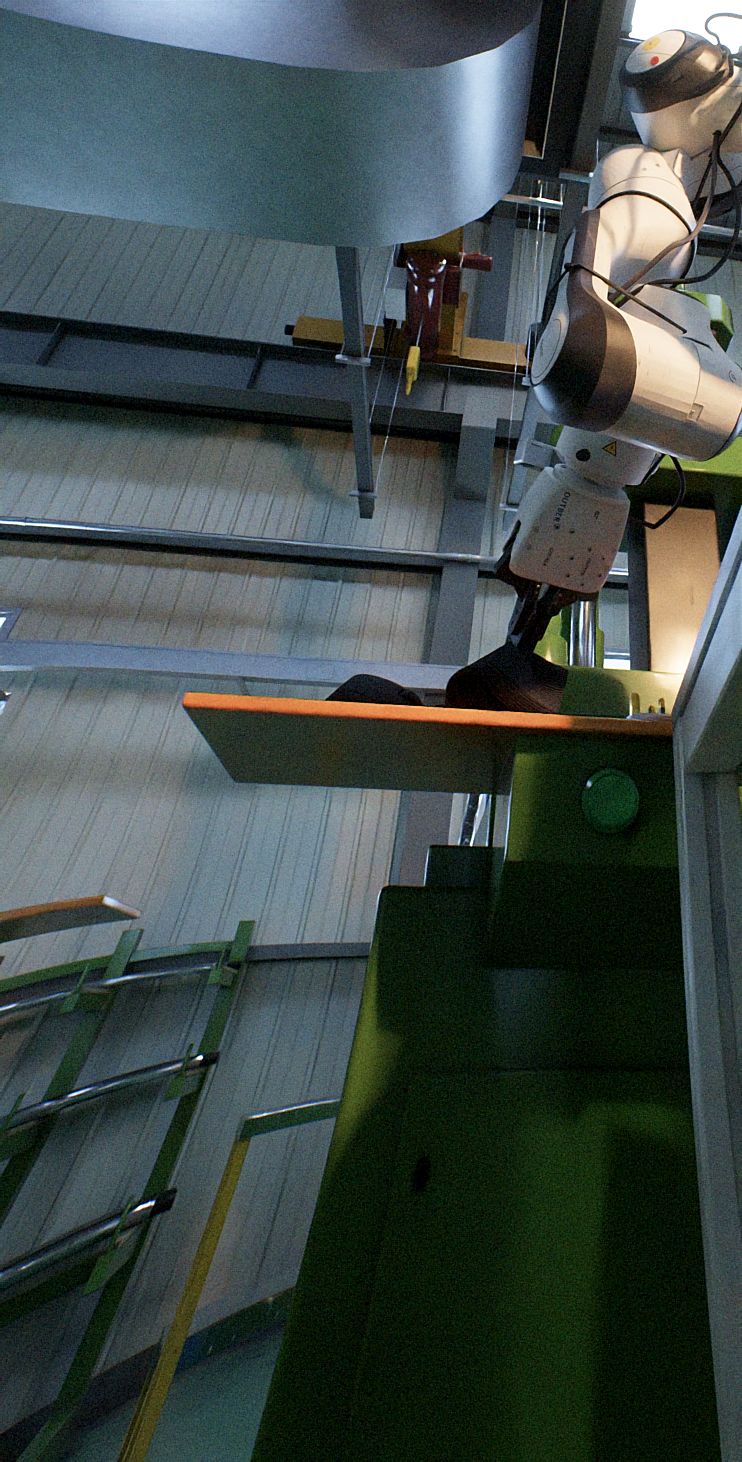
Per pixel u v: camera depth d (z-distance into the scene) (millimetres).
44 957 4677
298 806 5228
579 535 739
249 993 4668
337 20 2429
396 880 5082
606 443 705
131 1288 4253
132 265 7705
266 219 2675
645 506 1305
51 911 1415
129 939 4524
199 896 4869
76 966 4474
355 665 5223
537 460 819
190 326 7375
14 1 2173
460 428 6576
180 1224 4315
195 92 2310
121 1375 4173
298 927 4854
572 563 746
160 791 5144
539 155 3304
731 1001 493
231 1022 4594
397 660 5908
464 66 2452
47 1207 4329
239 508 6389
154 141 2439
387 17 2491
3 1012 4296
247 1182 4370
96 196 2603
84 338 6348
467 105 2572
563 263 710
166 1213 4313
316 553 6117
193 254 7932
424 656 5961
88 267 7592
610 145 8704
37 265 7497
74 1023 4564
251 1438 3387
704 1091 466
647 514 1296
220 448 6693
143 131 2412
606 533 749
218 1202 2694
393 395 6561
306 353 6583
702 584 1238
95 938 4724
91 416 6635
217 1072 4500
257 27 2328
